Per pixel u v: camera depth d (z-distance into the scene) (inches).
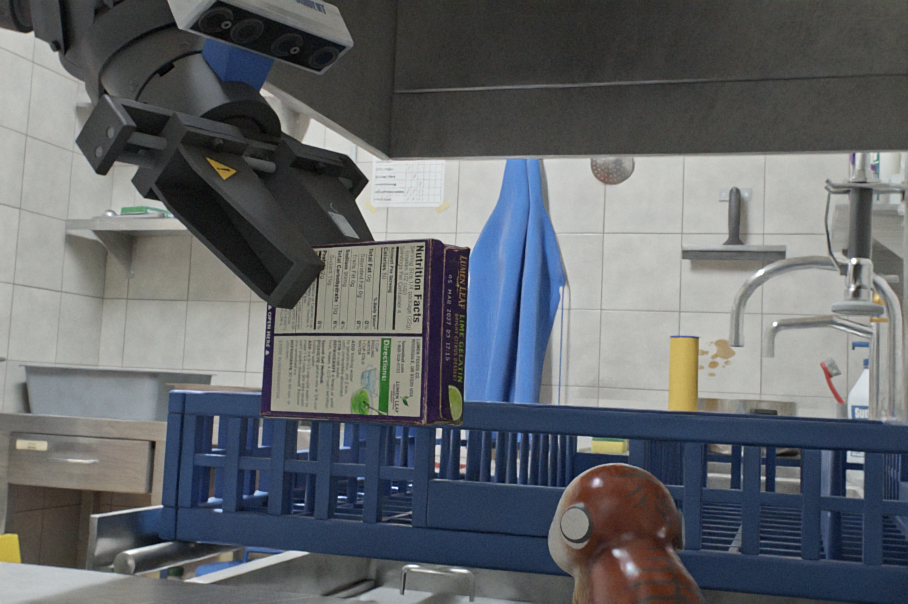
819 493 24.98
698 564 25.51
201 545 30.05
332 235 19.44
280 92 42.07
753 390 108.66
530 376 109.90
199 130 18.35
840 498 24.88
